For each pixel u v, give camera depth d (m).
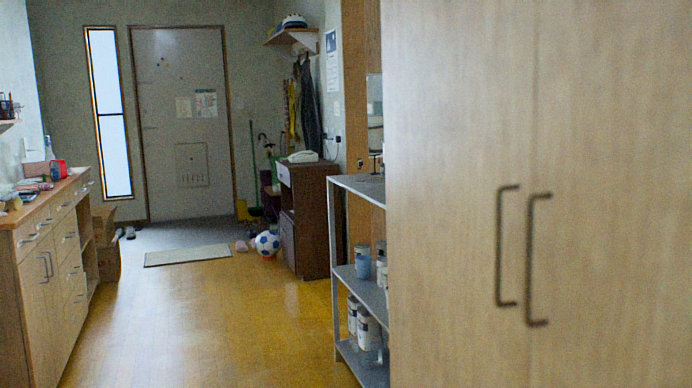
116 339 2.953
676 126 0.594
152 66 5.573
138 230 5.429
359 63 3.552
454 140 1.079
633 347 0.680
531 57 0.824
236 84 5.778
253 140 5.923
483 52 0.950
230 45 5.698
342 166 3.793
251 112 5.870
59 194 2.693
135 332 3.035
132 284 3.842
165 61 5.602
